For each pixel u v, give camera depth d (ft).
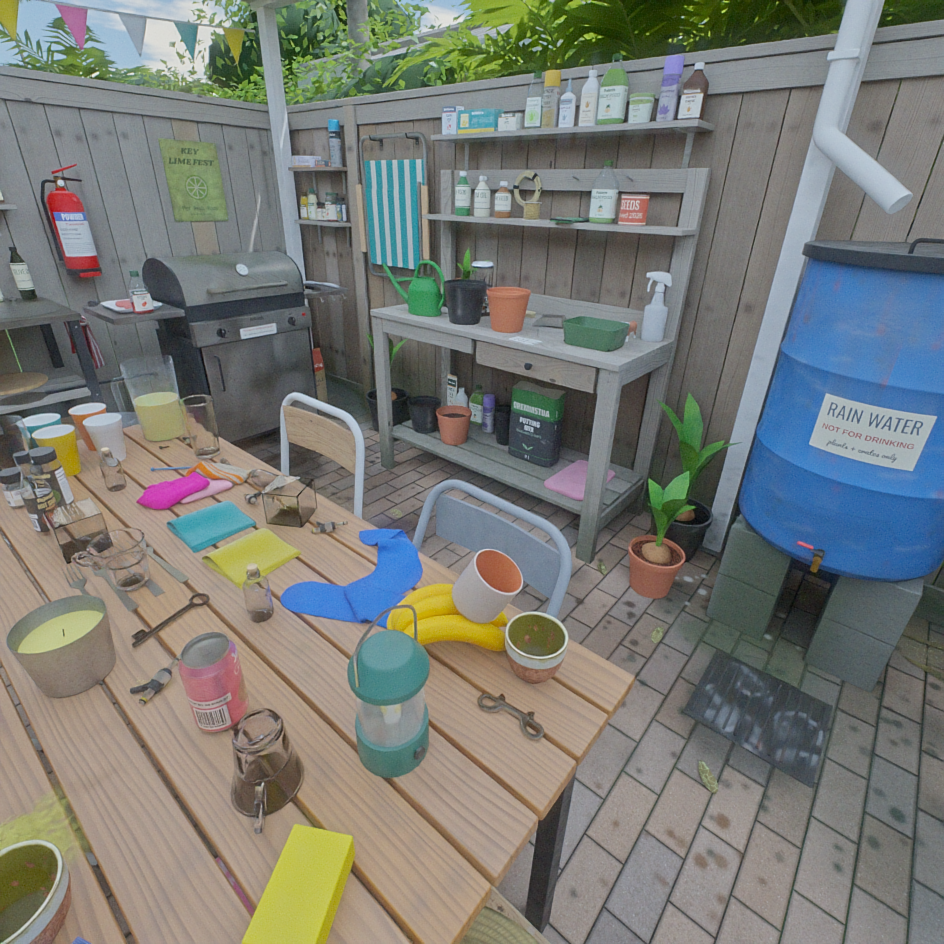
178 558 3.240
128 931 3.517
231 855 1.808
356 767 2.093
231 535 3.464
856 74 4.909
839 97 4.877
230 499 3.868
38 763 2.078
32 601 2.879
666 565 6.368
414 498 8.574
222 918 1.652
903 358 4.093
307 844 1.741
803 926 3.631
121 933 1.619
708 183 6.238
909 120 5.081
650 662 5.660
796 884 3.853
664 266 6.997
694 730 4.948
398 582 3.079
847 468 4.587
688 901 3.743
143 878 1.742
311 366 10.246
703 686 5.369
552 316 7.579
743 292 6.492
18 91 7.806
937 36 4.755
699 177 6.182
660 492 6.396
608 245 7.386
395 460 9.773
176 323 8.664
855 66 4.895
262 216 11.184
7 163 7.998
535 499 8.641
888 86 5.099
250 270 8.984
